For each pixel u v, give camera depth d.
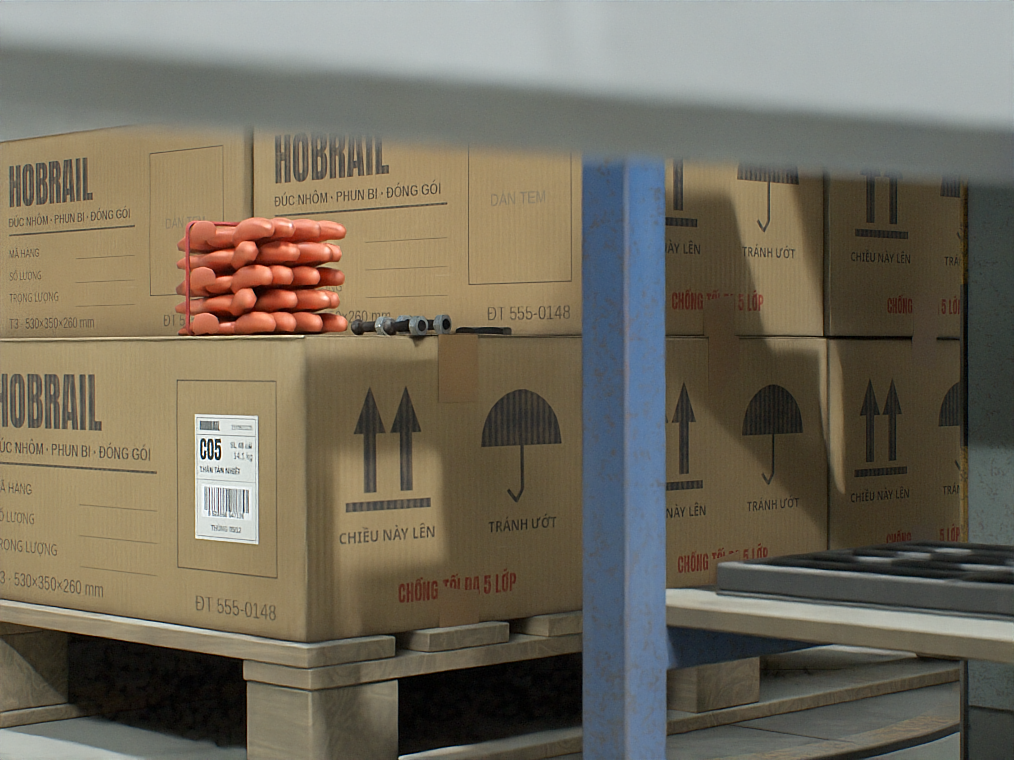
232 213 2.499
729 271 2.237
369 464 1.900
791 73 0.358
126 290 2.648
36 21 0.280
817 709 2.312
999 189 2.015
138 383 2.022
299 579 1.858
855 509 2.390
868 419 2.405
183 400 1.972
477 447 1.989
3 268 2.846
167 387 1.989
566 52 0.330
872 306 2.405
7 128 4.262
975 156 0.467
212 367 1.941
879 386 2.419
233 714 2.290
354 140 0.377
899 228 2.438
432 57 0.316
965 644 1.274
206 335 2.123
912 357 2.463
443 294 2.257
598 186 1.417
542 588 2.047
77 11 0.284
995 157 0.470
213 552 1.942
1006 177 0.472
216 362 1.937
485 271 2.214
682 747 2.091
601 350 1.416
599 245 1.417
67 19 0.283
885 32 0.371
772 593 1.447
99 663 2.671
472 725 2.218
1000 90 0.387
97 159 2.690
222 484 1.931
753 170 2.263
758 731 2.178
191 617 1.967
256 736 1.886
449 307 2.252
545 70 0.328
